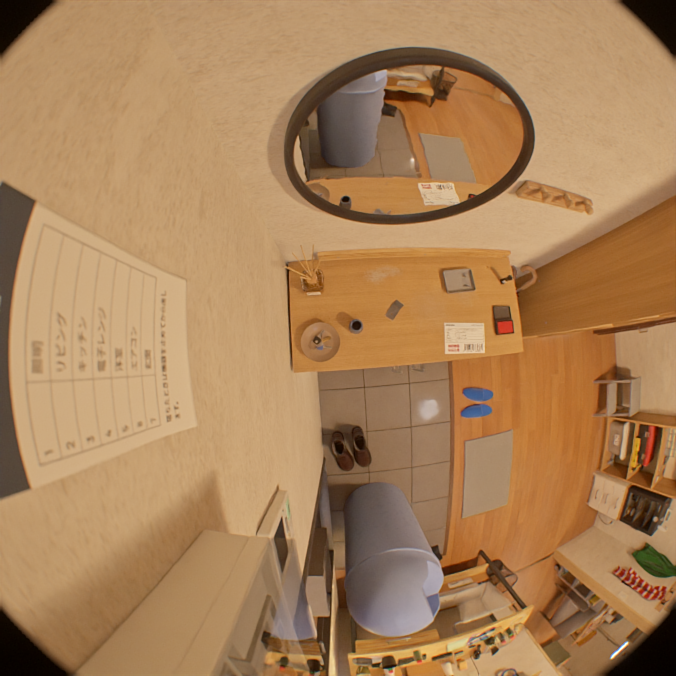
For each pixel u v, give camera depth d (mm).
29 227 63
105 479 108
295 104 259
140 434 156
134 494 131
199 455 238
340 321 818
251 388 438
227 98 227
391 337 811
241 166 371
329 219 591
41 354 78
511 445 1626
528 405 1664
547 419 1647
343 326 816
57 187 76
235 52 161
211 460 262
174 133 189
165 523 153
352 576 834
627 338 1528
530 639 573
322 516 1603
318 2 111
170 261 217
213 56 158
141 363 171
